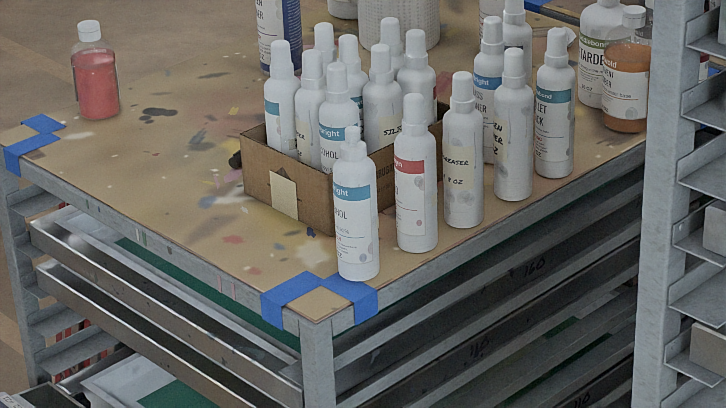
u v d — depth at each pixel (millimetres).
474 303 1984
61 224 2166
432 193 1780
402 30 2289
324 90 1856
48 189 2040
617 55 2039
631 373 2310
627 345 2242
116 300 2112
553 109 1908
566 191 1949
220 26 4763
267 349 1878
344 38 1871
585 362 2238
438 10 2324
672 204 1157
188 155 2055
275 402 1896
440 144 1937
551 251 2069
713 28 1110
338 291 1744
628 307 2208
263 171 1905
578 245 2110
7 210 2162
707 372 1214
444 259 1816
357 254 1742
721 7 1076
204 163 2033
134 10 4906
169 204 1939
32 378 2311
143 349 2049
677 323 1224
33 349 2279
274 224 1885
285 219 1895
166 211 1924
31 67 4546
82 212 2194
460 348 1985
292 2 2213
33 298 2247
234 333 1912
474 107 1797
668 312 1208
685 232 1180
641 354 1238
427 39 2314
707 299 1205
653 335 1220
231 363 1897
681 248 1169
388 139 1880
